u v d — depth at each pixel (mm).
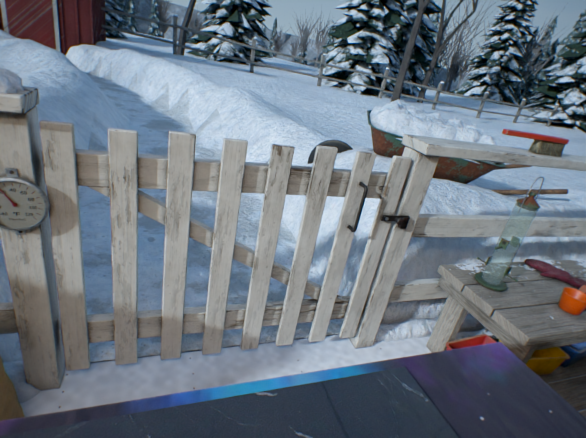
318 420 428
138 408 405
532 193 1236
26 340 1062
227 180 1047
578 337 1230
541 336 1141
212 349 1320
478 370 556
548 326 1196
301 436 406
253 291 1261
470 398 503
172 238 1073
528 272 1544
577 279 1500
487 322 1335
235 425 404
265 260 1218
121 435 373
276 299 1788
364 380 495
